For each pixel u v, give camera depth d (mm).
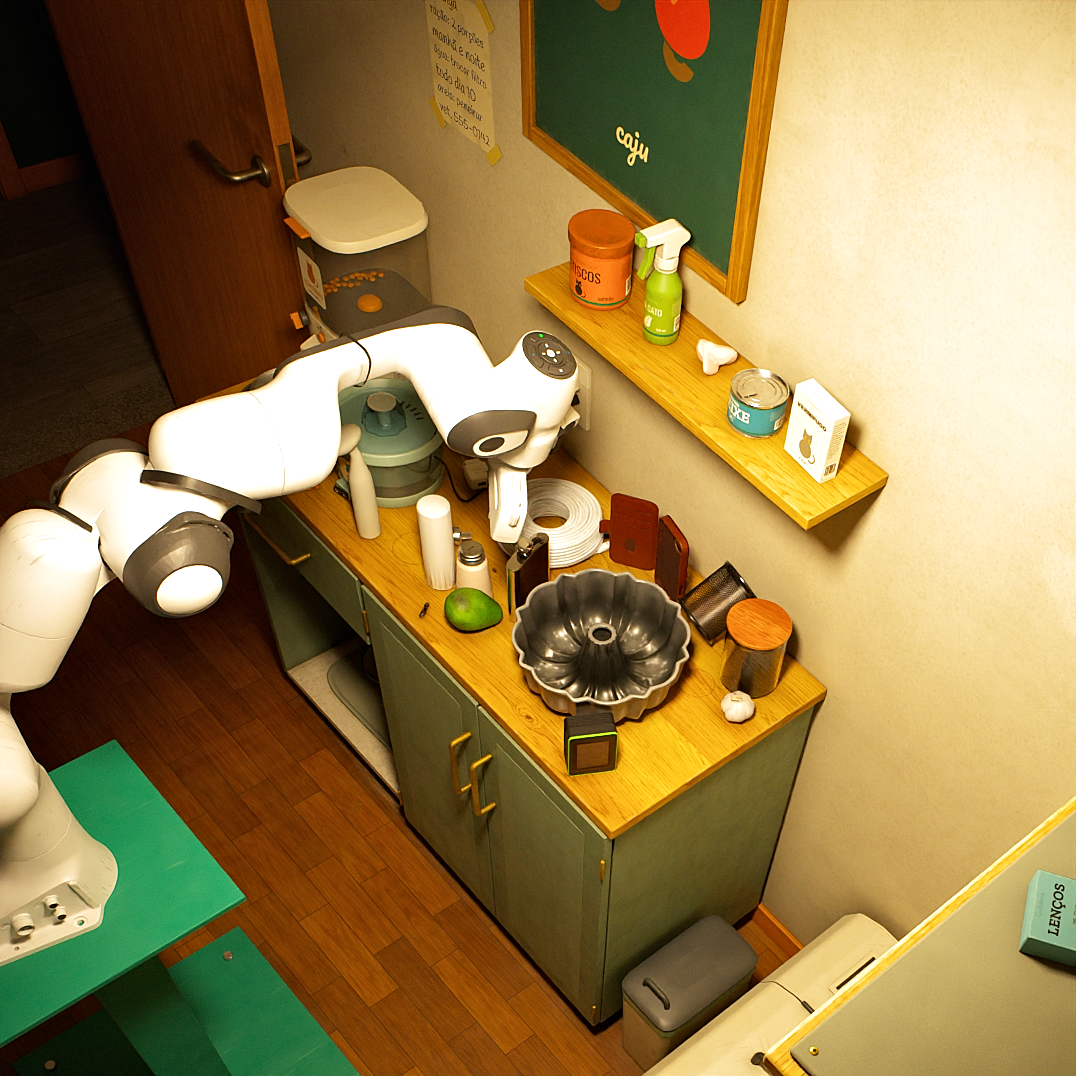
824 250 1470
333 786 2651
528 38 1621
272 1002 2363
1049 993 854
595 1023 2356
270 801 2608
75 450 3048
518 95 1732
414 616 1913
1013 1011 842
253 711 2721
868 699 1901
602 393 1982
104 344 3260
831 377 1578
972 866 1939
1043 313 1294
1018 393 1374
